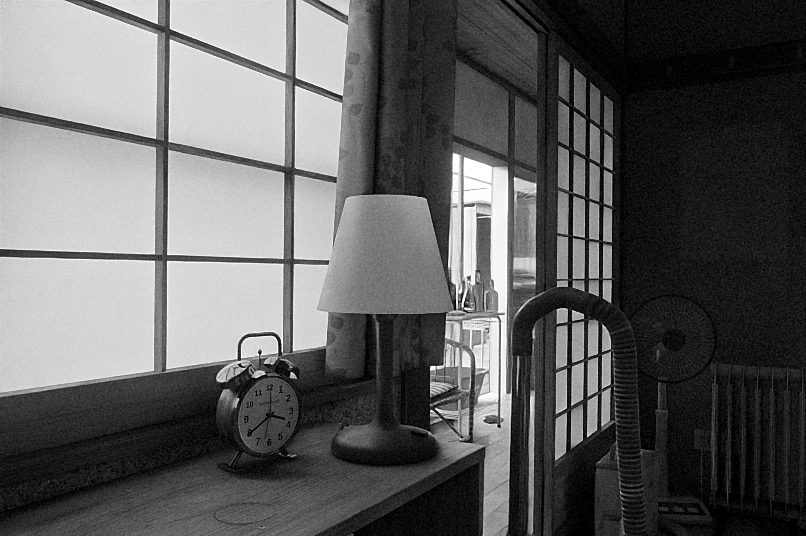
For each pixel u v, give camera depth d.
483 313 3.882
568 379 2.353
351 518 0.634
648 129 2.878
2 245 0.686
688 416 2.787
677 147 2.816
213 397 0.904
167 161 0.844
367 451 0.805
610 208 2.847
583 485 2.487
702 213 2.763
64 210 0.744
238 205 0.972
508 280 5.136
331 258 0.848
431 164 1.202
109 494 0.686
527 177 5.627
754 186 2.663
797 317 2.583
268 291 1.028
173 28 0.869
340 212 1.065
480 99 4.700
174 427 0.812
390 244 0.802
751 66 2.646
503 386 5.139
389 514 0.961
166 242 0.844
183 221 0.887
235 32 0.964
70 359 0.751
